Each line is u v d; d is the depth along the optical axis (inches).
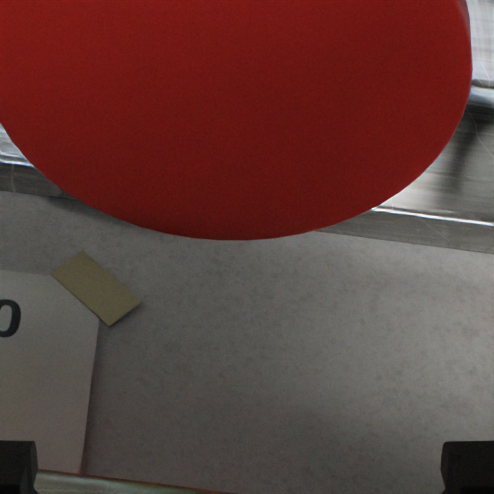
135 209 19.88
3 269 22.48
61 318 21.80
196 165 19.02
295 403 21.59
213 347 22.02
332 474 20.96
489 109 24.10
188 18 16.91
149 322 22.17
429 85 17.45
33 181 22.81
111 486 9.57
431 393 21.92
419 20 16.62
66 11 16.99
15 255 22.66
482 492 7.61
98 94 18.09
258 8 16.69
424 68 17.23
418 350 22.35
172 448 20.95
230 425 21.27
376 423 21.53
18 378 21.13
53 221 23.11
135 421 21.15
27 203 23.27
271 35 17.01
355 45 17.03
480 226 22.75
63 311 21.88
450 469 8.03
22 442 8.26
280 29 16.92
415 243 23.24
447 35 16.77
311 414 21.51
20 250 22.72
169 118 18.33
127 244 22.99
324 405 21.62
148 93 18.00
